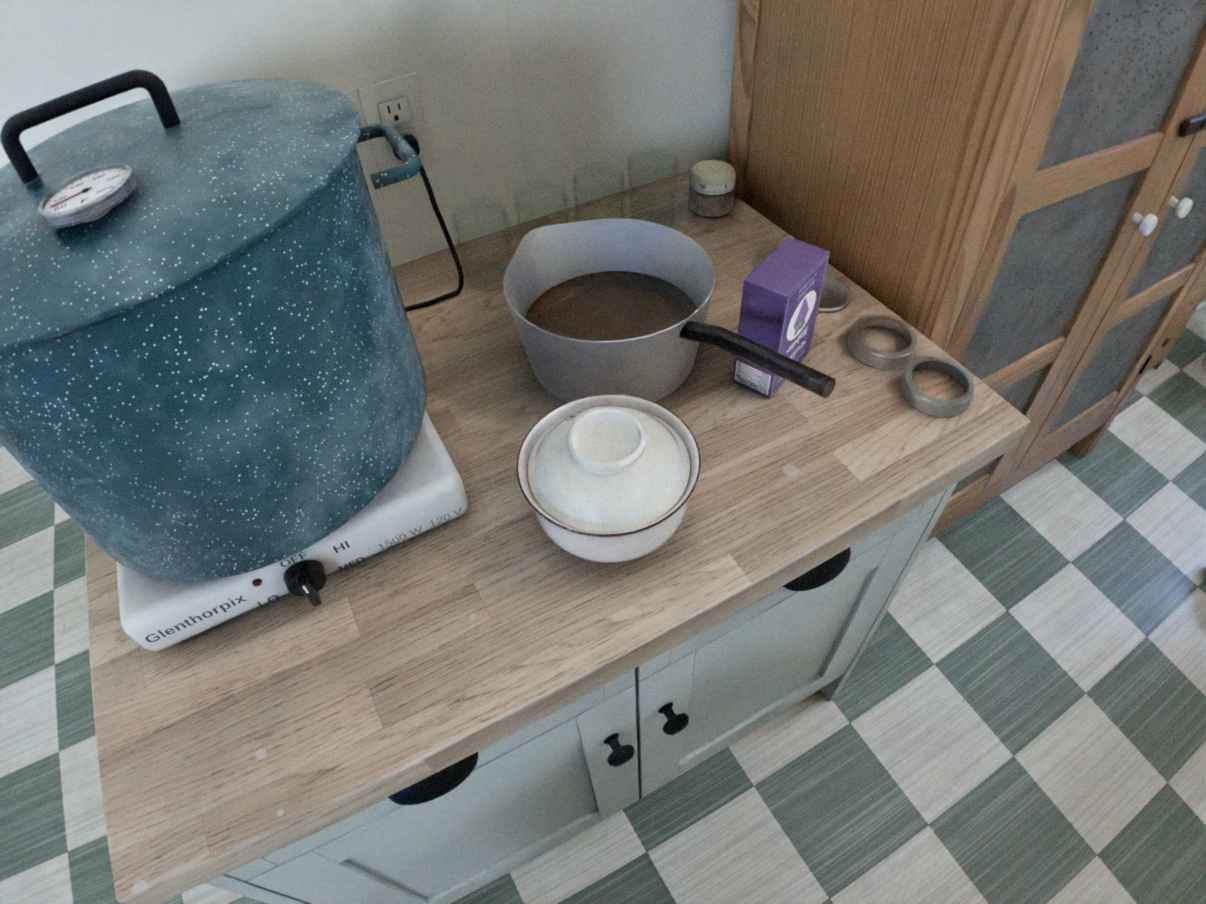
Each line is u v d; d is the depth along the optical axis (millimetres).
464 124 815
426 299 844
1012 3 534
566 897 1118
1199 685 1267
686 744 1014
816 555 597
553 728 680
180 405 379
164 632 514
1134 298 1117
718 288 829
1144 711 1247
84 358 333
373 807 602
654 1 819
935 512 835
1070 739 1229
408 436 561
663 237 741
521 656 535
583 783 892
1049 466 1671
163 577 492
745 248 883
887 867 1116
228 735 497
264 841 455
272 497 460
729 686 912
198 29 603
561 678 521
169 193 355
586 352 628
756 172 981
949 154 677
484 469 661
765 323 641
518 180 904
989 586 1463
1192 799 1123
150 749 489
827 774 1231
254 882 595
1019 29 541
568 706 657
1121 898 1032
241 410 406
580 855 1163
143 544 455
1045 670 1326
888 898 1083
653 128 950
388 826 651
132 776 475
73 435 368
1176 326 1698
